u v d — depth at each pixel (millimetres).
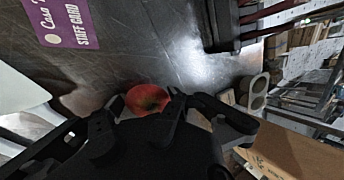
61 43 114
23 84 103
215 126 62
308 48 2568
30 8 98
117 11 126
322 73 2541
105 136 50
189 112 238
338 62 947
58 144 64
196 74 251
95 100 148
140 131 60
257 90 342
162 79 182
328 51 3264
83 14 114
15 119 120
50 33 108
